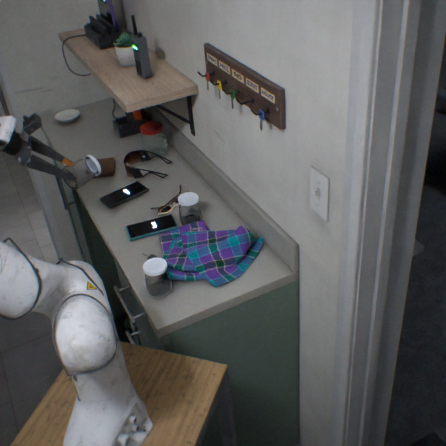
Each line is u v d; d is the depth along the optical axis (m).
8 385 2.405
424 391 2.221
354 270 1.226
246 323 1.514
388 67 0.968
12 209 3.537
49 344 2.579
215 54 1.502
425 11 0.943
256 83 1.342
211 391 1.295
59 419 1.266
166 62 1.915
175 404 1.274
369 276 1.250
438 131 3.924
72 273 1.042
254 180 1.582
